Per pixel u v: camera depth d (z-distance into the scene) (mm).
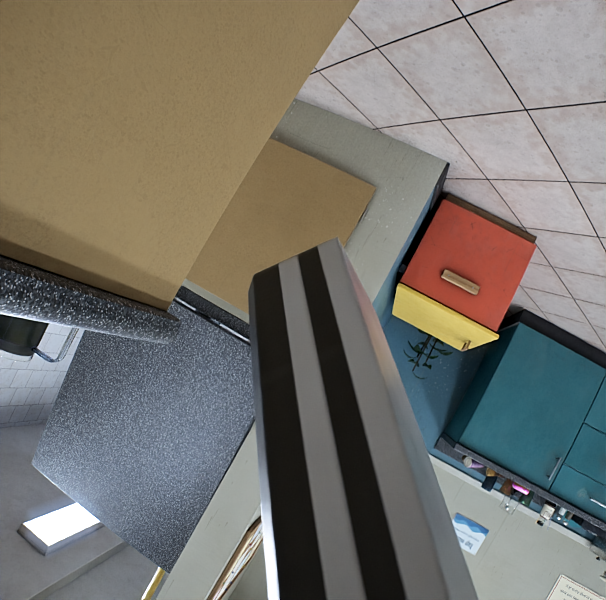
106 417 1556
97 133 324
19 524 2825
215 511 1431
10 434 3827
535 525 2704
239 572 2174
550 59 835
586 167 1087
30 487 3288
